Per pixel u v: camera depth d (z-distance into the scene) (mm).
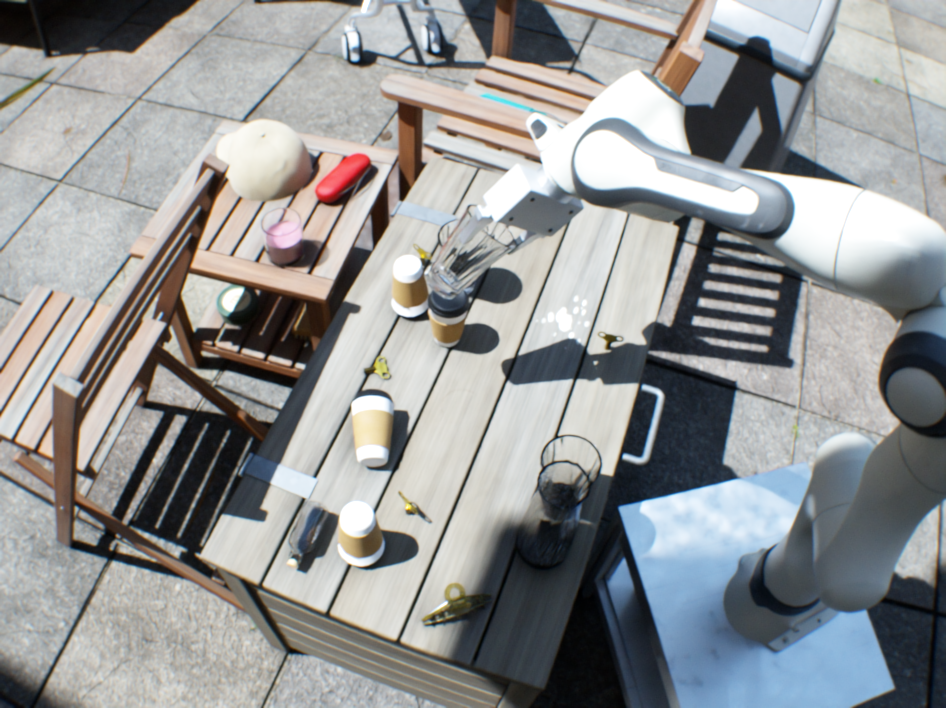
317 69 2724
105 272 2104
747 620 1145
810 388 1970
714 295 2151
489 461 1202
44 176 2355
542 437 1232
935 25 3440
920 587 1616
